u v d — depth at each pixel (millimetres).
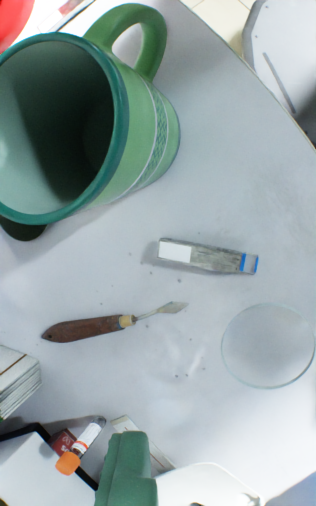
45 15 228
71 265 280
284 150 202
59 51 140
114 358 290
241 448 273
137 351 280
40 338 315
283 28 629
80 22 221
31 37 124
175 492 302
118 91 119
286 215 213
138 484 69
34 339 318
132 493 66
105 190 142
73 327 281
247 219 223
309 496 264
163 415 290
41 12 228
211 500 293
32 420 361
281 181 209
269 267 226
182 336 262
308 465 255
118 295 272
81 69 173
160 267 253
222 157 218
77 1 207
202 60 203
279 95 688
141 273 260
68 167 221
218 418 272
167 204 239
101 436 327
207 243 237
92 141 241
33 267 295
